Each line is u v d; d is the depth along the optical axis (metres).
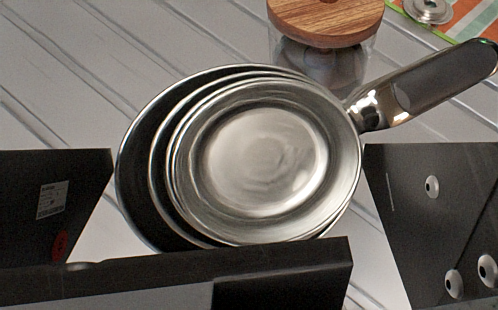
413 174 0.108
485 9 0.540
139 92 0.353
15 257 0.077
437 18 0.490
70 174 0.099
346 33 0.297
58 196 0.093
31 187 0.082
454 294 0.081
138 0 0.422
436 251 0.092
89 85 0.348
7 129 0.308
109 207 0.288
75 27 0.383
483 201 0.075
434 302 0.092
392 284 0.295
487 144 0.075
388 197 0.126
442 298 0.089
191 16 0.423
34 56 0.354
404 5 0.494
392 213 0.122
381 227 0.332
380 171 0.135
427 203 0.098
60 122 0.321
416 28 0.487
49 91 0.336
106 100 0.341
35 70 0.345
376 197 0.138
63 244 0.097
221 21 0.428
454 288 0.081
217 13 0.434
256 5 0.455
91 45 0.374
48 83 0.340
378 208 0.135
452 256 0.085
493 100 0.437
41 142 0.307
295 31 0.294
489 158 0.074
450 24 0.503
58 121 0.321
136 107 0.343
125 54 0.375
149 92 0.355
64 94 0.337
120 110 0.339
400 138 0.379
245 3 0.453
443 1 0.501
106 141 0.319
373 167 0.143
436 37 0.484
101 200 0.290
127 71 0.364
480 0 0.551
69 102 0.333
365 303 0.293
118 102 0.355
